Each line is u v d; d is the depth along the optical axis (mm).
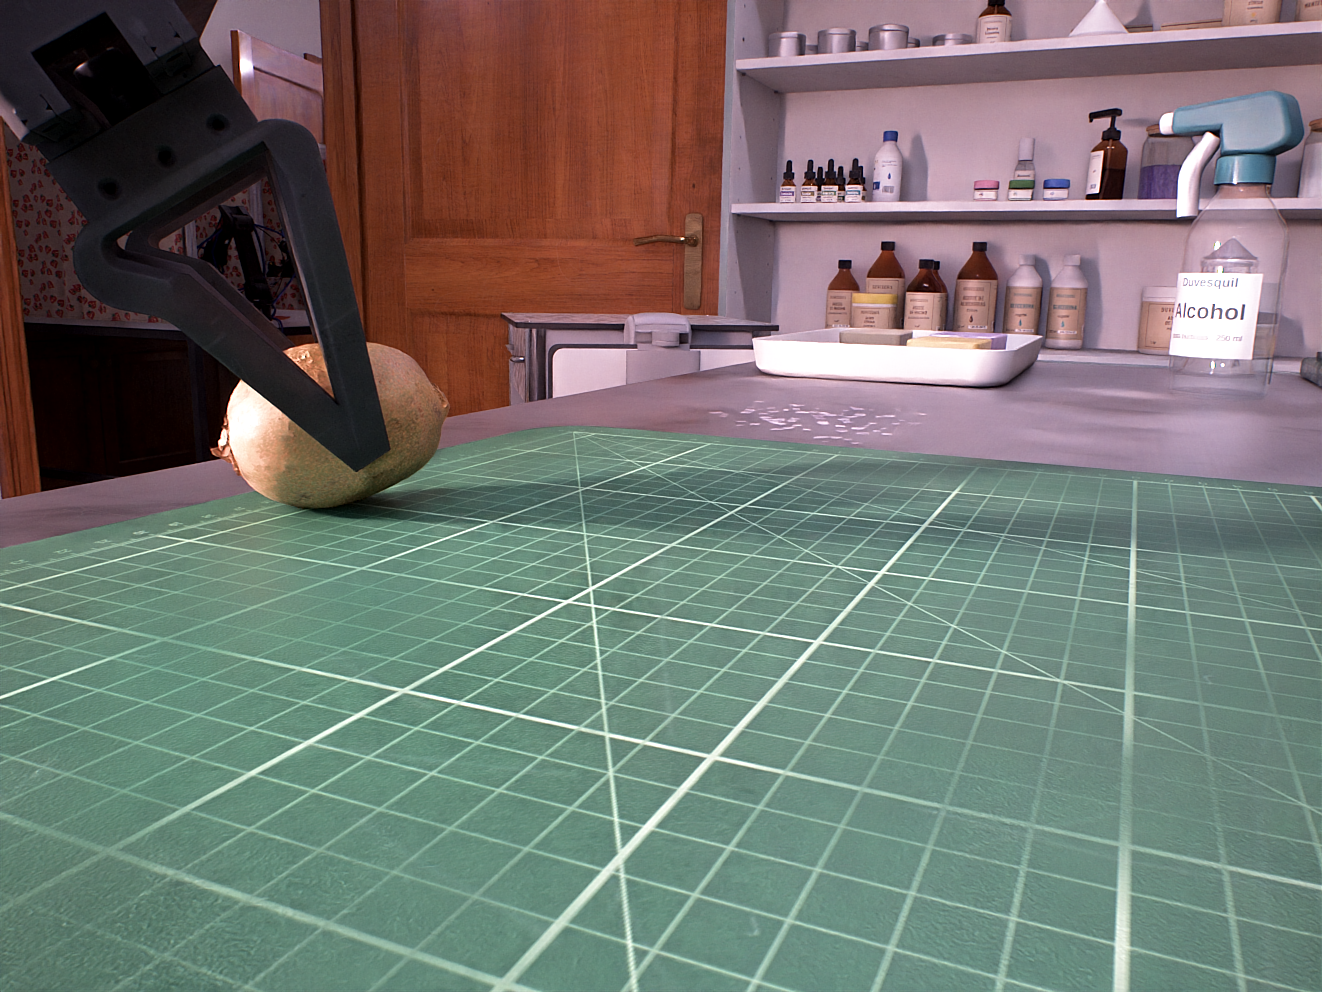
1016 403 589
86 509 283
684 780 130
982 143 2229
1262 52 1874
